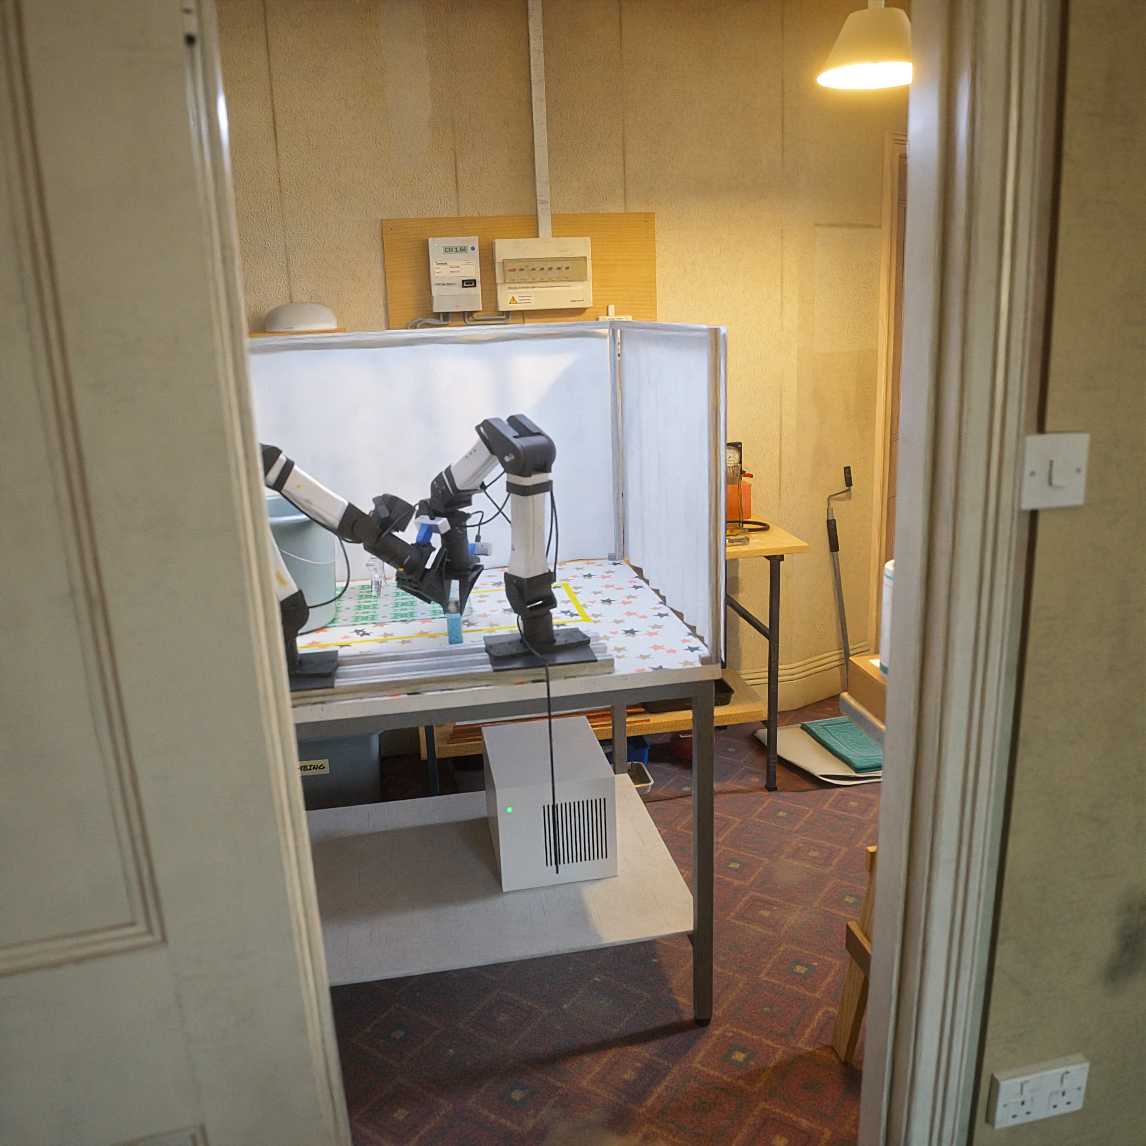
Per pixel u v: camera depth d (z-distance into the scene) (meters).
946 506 1.168
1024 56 1.017
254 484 1.043
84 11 0.773
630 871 2.343
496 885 2.306
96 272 0.822
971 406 1.116
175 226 0.834
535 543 1.870
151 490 0.878
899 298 3.947
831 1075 1.987
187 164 0.825
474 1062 2.065
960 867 1.273
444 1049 2.105
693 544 2.095
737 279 3.334
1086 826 1.304
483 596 2.414
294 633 1.814
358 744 3.022
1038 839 1.293
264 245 3.030
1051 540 1.182
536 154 3.092
